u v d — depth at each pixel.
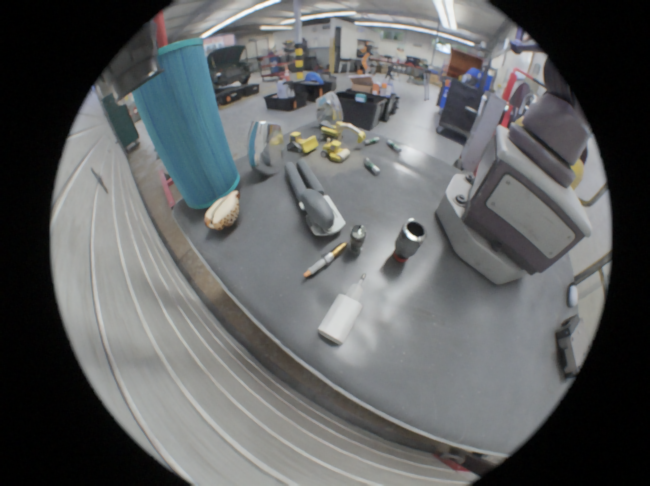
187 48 0.109
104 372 0.054
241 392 0.261
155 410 0.077
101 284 0.132
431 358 0.176
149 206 1.082
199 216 0.303
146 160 1.654
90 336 0.064
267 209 0.311
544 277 0.226
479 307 0.208
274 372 0.559
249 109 2.380
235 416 0.173
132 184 1.074
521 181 0.138
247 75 4.458
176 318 0.319
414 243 0.205
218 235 0.278
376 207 0.318
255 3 3.308
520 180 0.138
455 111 1.538
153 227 0.893
